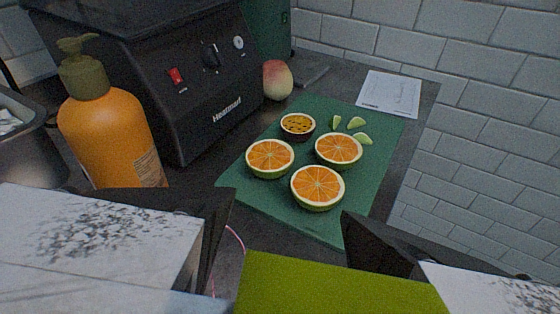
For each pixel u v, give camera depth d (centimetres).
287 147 44.3
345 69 74.1
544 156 67.8
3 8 48.8
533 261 85.5
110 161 30.5
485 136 72.0
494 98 66.2
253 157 42.5
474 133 72.9
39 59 55.4
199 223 6.2
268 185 43.1
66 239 5.1
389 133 53.0
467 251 96.3
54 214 5.6
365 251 9.7
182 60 40.7
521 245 84.5
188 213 7.1
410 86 68.2
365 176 44.9
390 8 66.5
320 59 78.1
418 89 67.2
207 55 42.4
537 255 83.7
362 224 10.5
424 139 80.8
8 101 37.1
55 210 5.7
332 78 70.5
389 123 55.3
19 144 32.3
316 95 62.2
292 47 83.6
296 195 37.4
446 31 63.5
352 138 46.3
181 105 40.5
